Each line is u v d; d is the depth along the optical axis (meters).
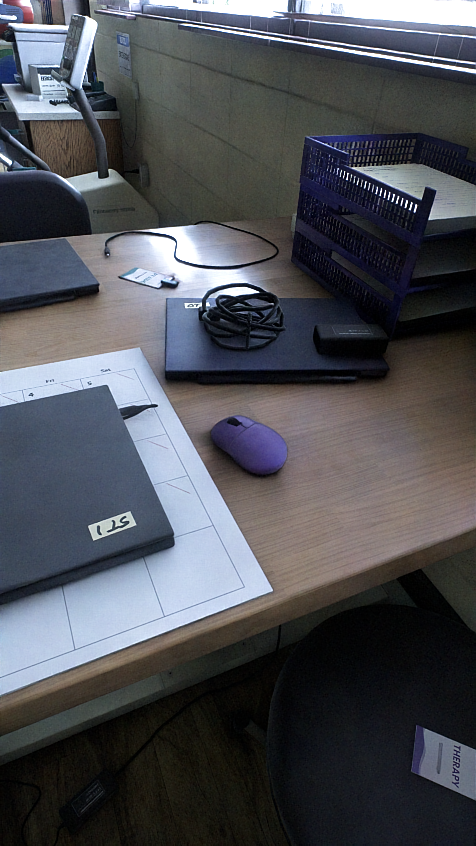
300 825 0.544
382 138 0.925
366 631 0.715
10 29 2.932
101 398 0.594
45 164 2.531
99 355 0.710
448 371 0.730
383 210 0.733
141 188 3.001
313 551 0.475
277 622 0.456
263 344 0.704
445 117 0.932
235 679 1.171
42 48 2.824
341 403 0.657
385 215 0.732
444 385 0.701
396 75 1.016
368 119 1.117
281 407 0.644
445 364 0.744
